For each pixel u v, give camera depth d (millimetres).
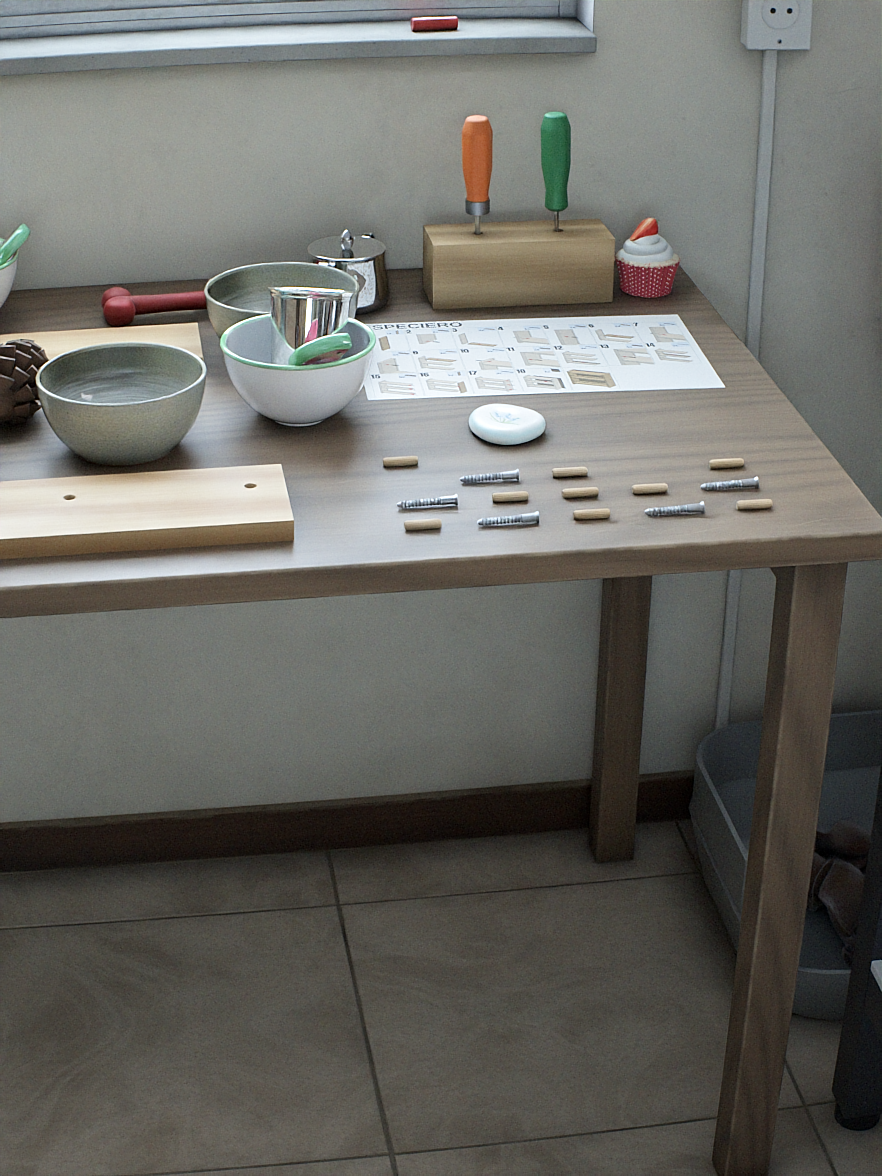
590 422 1919
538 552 1685
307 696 2536
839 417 2476
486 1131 2176
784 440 1889
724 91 2267
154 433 1795
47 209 2210
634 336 2115
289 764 2576
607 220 2318
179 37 2175
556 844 2655
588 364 2045
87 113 2169
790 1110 2201
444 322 2143
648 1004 2368
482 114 2239
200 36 2178
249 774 2574
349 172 2246
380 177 2254
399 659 2533
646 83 2250
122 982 2393
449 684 2560
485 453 1855
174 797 2573
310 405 1860
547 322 2147
